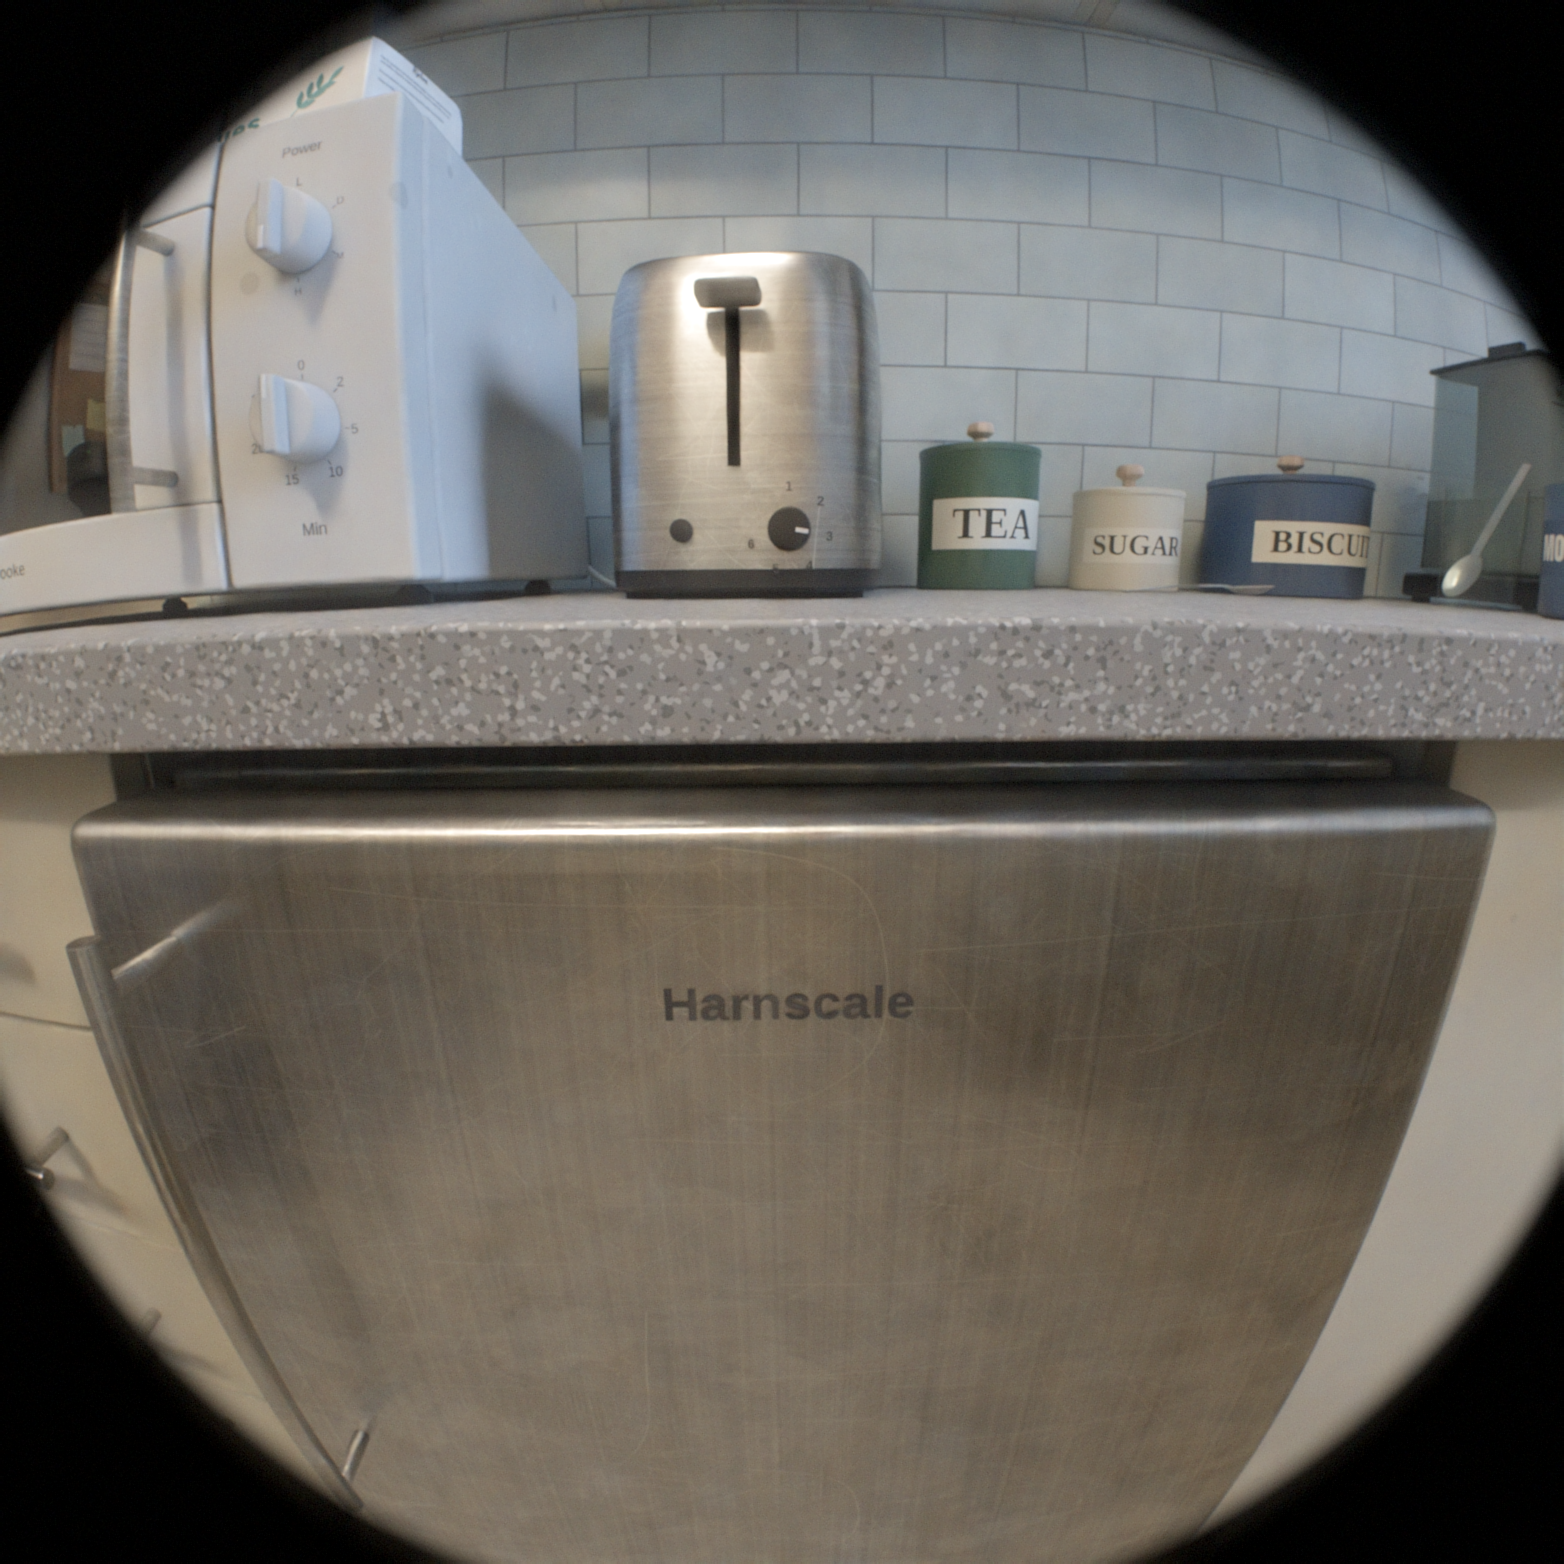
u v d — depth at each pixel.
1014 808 0.254
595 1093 0.271
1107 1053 0.270
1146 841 0.249
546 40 0.646
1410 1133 0.337
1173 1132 0.281
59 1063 0.316
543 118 0.670
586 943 0.255
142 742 0.234
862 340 0.398
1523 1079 0.332
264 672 0.228
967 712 0.236
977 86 0.668
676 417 0.397
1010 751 0.315
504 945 0.255
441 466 0.395
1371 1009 0.269
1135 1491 0.355
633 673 0.231
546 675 0.231
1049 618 0.230
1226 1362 0.323
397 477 0.362
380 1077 0.269
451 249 0.389
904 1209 0.288
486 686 0.231
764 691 0.233
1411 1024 0.272
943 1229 0.292
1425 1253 0.364
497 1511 0.352
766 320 0.383
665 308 0.386
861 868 0.249
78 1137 0.328
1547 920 0.307
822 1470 0.337
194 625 0.295
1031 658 0.231
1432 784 0.275
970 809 0.253
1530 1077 0.332
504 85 0.658
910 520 0.785
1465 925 0.261
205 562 0.370
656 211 0.699
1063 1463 0.342
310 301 0.338
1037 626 0.229
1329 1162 0.289
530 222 0.698
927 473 0.664
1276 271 0.716
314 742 0.235
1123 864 0.250
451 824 0.247
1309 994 0.266
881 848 0.247
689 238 0.707
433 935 0.253
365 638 0.226
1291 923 0.258
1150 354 0.741
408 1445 0.334
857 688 0.233
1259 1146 0.285
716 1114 0.274
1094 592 0.600
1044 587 0.812
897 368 0.744
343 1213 0.288
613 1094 0.272
